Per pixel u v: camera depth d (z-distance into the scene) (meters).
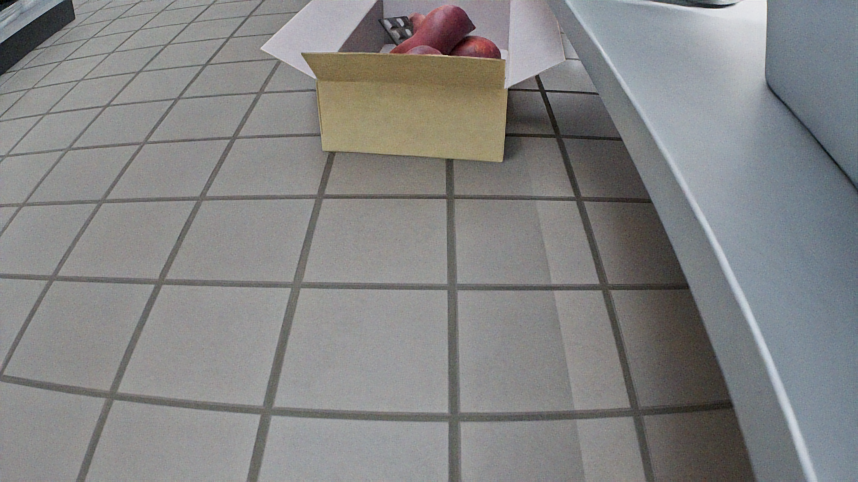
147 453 0.441
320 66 0.689
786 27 0.342
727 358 0.231
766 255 0.244
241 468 0.437
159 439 0.453
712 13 0.551
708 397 0.480
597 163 0.776
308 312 0.571
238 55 1.109
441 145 0.770
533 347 0.534
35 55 1.292
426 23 0.897
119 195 0.736
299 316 0.567
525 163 0.774
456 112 0.736
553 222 0.676
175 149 0.824
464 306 0.576
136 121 0.906
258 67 1.051
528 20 0.865
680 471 0.425
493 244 0.647
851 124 0.281
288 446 0.455
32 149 0.861
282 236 0.661
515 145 0.810
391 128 0.764
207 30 1.259
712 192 0.282
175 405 0.483
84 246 0.653
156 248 0.647
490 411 0.481
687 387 0.490
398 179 0.746
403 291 0.592
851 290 0.223
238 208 0.704
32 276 0.612
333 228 0.671
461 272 0.613
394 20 1.044
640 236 0.656
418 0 1.046
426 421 0.476
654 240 0.650
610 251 0.636
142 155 0.816
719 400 0.476
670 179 0.304
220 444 0.453
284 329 0.556
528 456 0.447
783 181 0.293
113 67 1.127
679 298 0.577
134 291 0.592
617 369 0.511
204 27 1.280
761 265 0.238
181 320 0.561
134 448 0.443
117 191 0.743
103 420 0.464
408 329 0.554
